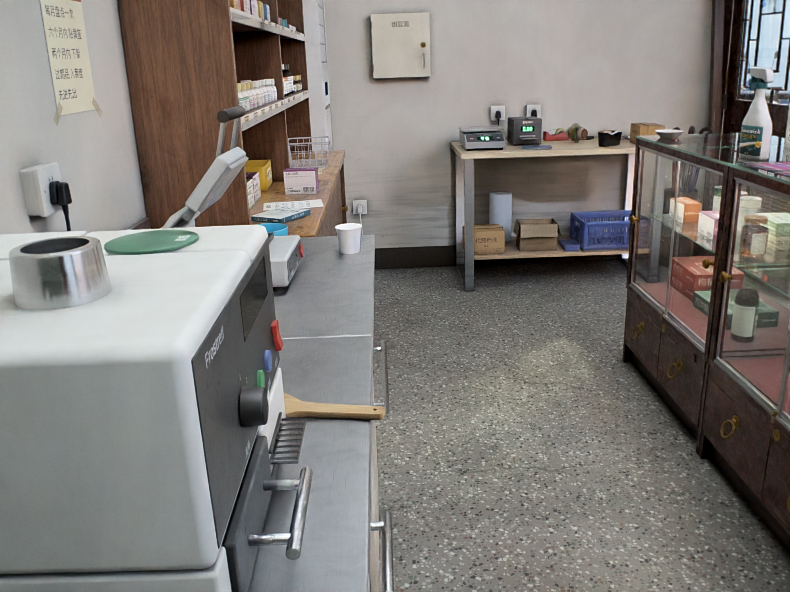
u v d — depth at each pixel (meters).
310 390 0.995
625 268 4.486
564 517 2.090
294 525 0.587
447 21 4.192
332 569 0.640
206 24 1.725
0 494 0.469
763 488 1.949
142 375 0.444
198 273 0.596
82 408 0.450
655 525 2.034
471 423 2.654
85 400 0.448
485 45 4.240
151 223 1.877
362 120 4.361
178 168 1.834
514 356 3.232
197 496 0.474
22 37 1.237
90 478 0.466
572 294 4.036
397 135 4.395
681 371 2.491
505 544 1.983
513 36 4.228
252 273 0.673
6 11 1.183
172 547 0.485
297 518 0.596
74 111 1.444
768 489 1.922
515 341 3.402
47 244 0.558
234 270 0.611
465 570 1.887
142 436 0.458
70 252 0.516
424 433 2.596
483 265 4.660
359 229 1.686
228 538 0.536
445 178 4.487
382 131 4.385
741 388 2.052
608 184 4.525
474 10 4.176
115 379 0.444
